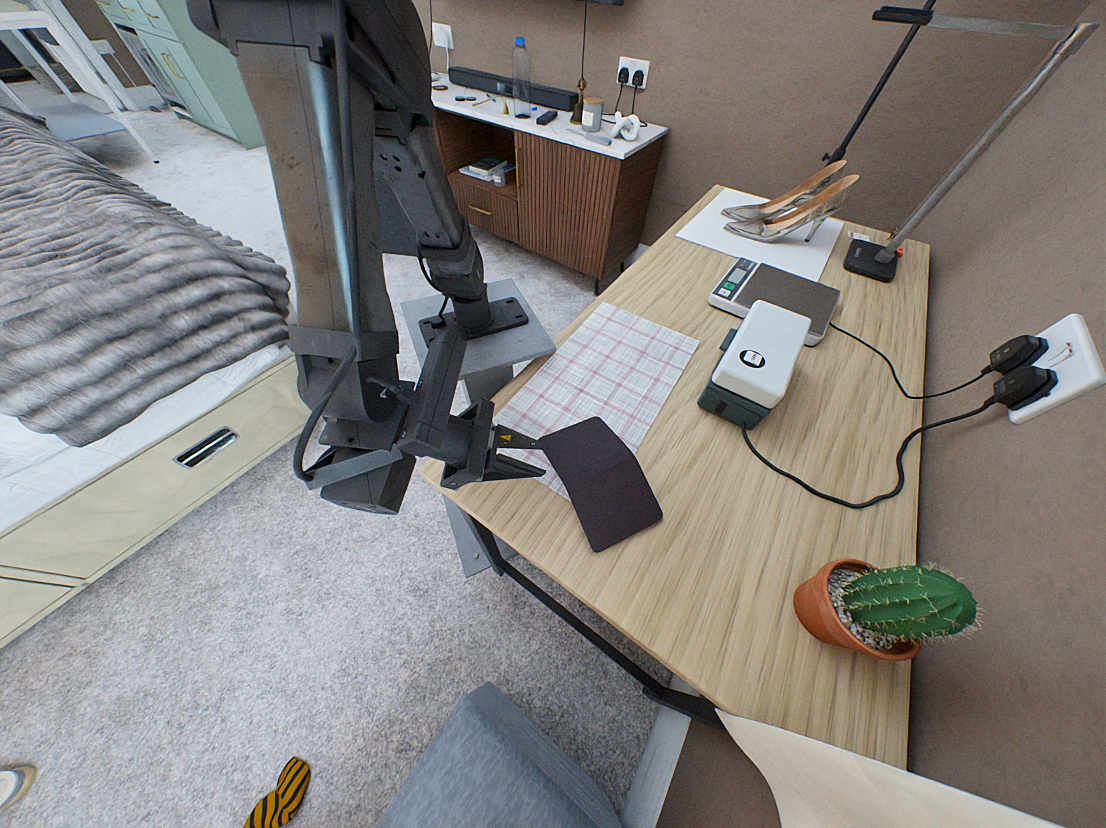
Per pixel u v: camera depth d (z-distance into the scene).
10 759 0.813
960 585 0.268
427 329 0.583
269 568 1.074
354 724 0.871
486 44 1.781
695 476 0.492
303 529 1.147
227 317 0.845
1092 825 0.228
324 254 0.230
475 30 1.767
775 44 1.231
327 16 0.176
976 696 0.322
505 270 2.092
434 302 0.643
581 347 0.638
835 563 0.356
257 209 2.417
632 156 1.416
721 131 1.473
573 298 1.953
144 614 0.991
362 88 0.216
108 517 0.944
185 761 0.822
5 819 0.760
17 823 0.757
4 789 0.771
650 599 0.397
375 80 0.221
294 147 0.206
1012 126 0.915
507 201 1.814
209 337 0.827
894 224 1.360
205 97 2.815
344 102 0.182
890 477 0.504
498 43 1.745
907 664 0.370
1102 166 0.541
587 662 0.964
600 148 1.372
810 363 0.640
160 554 1.086
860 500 0.480
